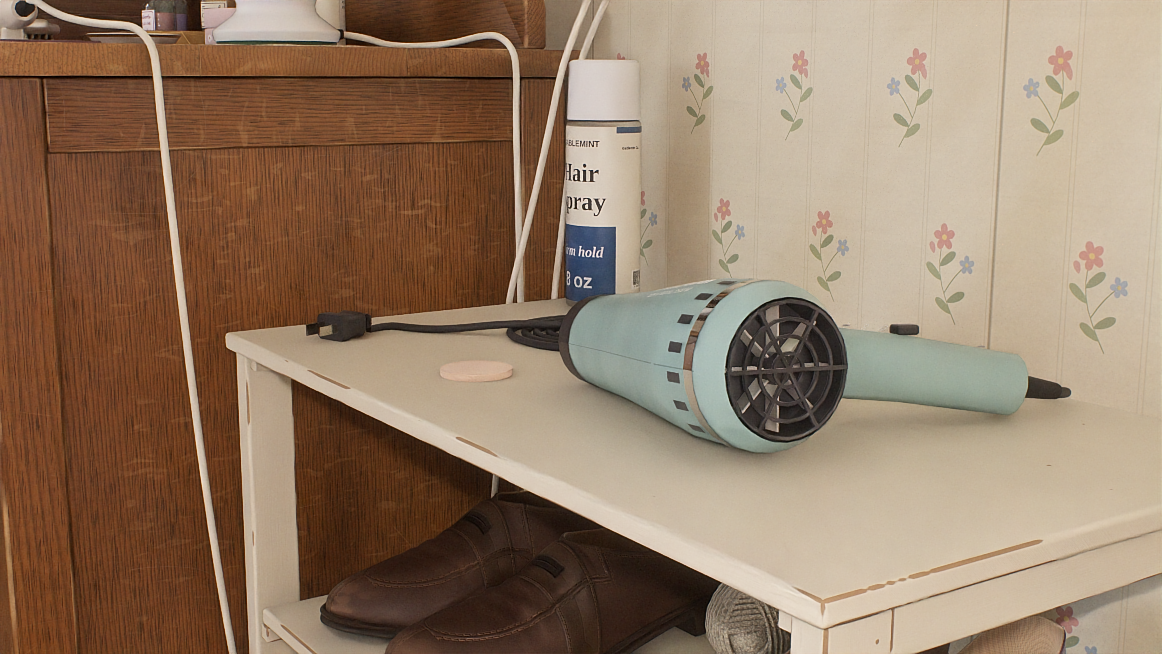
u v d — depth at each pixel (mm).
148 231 1007
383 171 1103
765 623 868
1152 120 783
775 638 869
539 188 1086
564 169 1188
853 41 969
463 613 885
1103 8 802
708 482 624
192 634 1073
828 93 994
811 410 647
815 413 664
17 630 987
